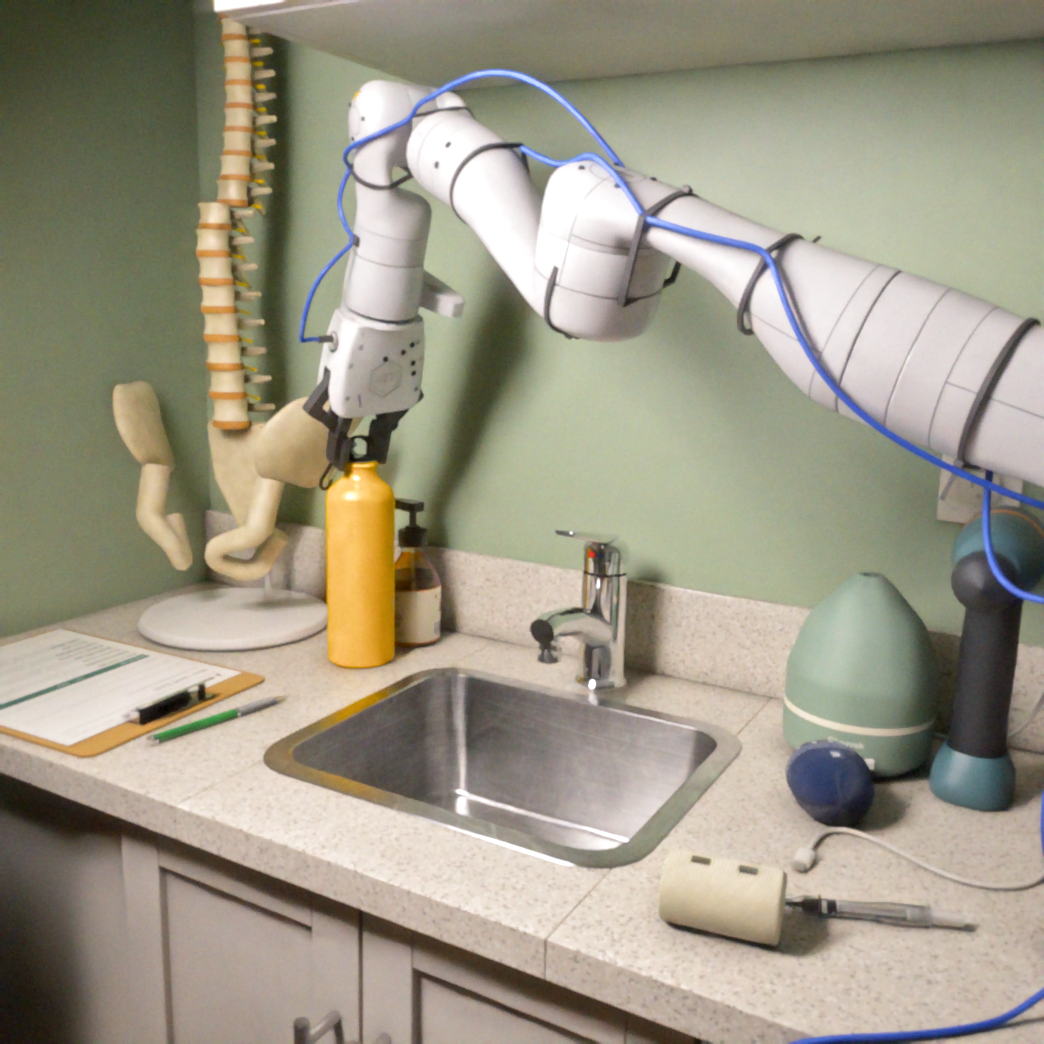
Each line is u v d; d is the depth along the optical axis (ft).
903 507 3.235
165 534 3.901
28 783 3.183
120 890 3.042
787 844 2.542
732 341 3.416
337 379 3.313
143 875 2.881
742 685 3.549
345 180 3.133
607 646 3.478
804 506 3.388
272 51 3.817
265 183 4.272
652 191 2.186
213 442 4.094
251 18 2.872
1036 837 2.612
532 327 3.772
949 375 1.876
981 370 1.853
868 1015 1.929
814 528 3.384
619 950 2.103
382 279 3.172
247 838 2.537
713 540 3.563
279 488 3.790
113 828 3.010
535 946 2.154
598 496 3.753
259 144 3.881
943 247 3.057
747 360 3.402
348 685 3.512
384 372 3.383
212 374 3.920
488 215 2.585
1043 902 2.321
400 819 2.611
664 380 3.555
